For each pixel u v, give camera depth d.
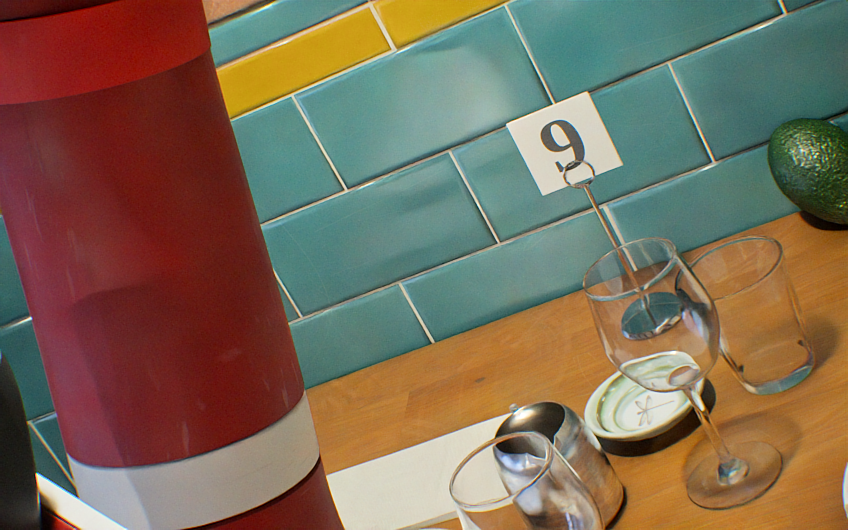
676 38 1.424
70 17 0.677
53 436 1.698
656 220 1.510
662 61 1.436
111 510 0.731
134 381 0.706
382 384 1.567
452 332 1.590
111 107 0.690
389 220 1.538
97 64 0.686
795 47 1.417
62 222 0.695
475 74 1.458
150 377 0.706
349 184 1.523
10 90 0.685
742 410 1.277
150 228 0.697
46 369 0.736
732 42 1.421
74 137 0.688
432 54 1.453
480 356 1.526
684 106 1.455
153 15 0.696
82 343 0.708
